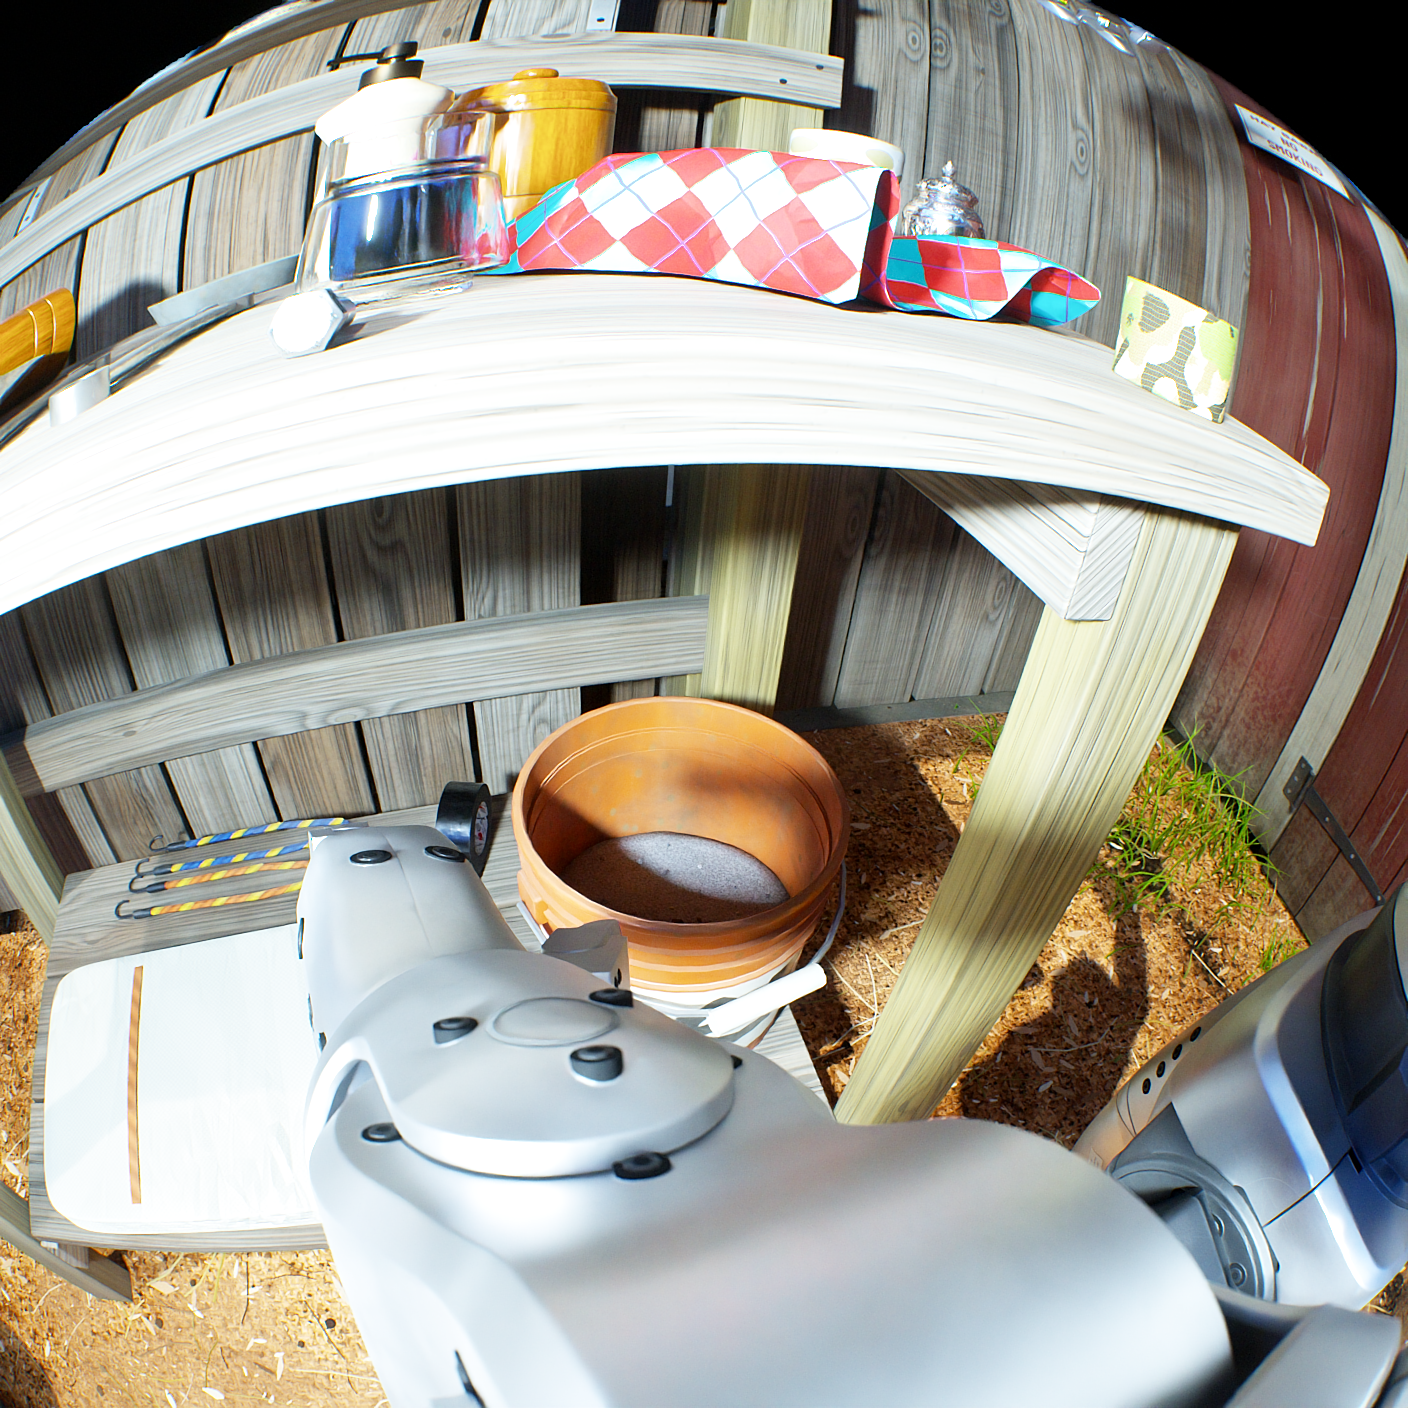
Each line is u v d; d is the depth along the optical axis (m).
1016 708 0.377
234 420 0.135
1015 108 0.557
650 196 0.211
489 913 0.143
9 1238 0.483
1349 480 0.822
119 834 0.925
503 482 0.775
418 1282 0.055
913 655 1.336
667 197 0.209
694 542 0.911
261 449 0.144
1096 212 0.717
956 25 0.397
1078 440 0.195
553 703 1.010
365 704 0.882
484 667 0.897
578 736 0.669
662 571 1.150
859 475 1.054
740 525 0.711
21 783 0.758
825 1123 0.075
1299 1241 0.125
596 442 0.170
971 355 0.180
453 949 0.129
